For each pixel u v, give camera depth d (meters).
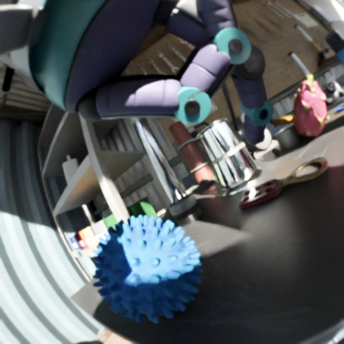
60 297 0.410
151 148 0.217
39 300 0.262
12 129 0.552
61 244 0.708
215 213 0.182
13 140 0.564
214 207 0.209
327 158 0.073
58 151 0.655
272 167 0.191
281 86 0.453
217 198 0.246
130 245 0.050
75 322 0.340
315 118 0.105
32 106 0.711
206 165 0.479
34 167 0.740
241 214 0.131
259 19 0.376
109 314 0.054
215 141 0.218
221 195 0.232
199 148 0.532
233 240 0.096
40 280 0.367
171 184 0.211
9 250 0.279
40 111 0.834
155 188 0.871
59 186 0.947
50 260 0.552
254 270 0.052
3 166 0.427
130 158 0.674
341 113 0.092
